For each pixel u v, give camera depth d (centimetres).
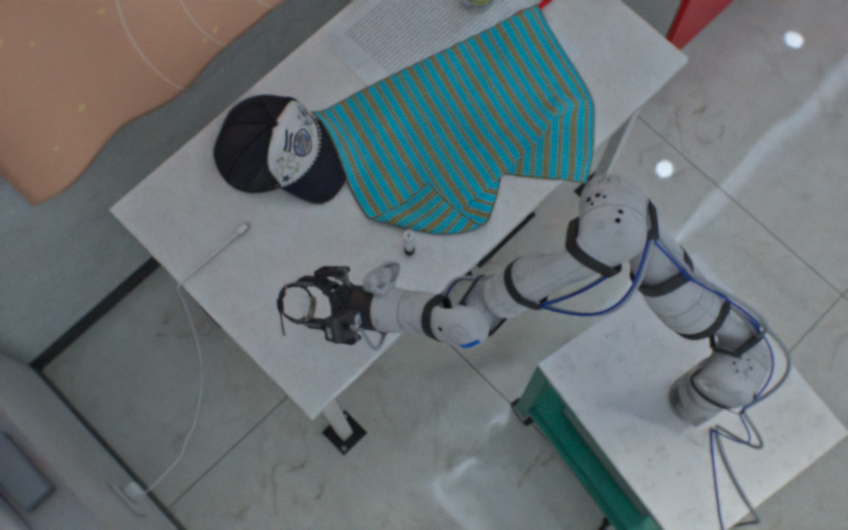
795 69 287.7
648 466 194.7
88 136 188.6
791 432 196.6
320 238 194.9
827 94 285.6
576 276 148.5
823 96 285.5
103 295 259.2
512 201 197.1
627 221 139.6
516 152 198.0
